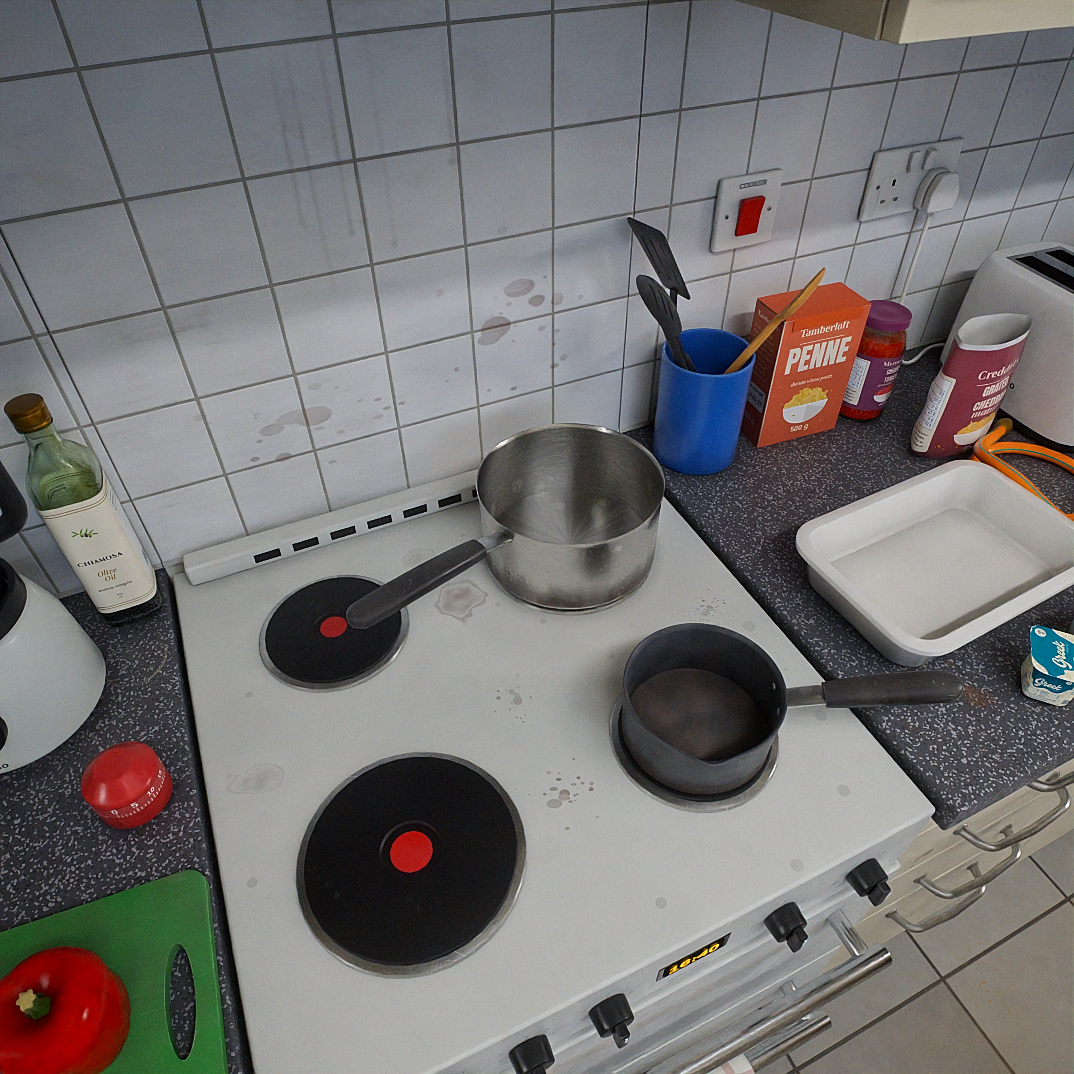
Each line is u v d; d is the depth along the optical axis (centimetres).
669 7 72.6
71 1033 46.6
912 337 120.1
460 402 92.0
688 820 67.2
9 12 53.3
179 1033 54.8
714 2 74.0
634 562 81.8
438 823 66.5
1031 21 52.8
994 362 91.3
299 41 62.1
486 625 83.3
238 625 83.8
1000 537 89.6
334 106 66.3
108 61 57.6
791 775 70.1
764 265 98.2
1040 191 111.0
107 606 79.8
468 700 76.5
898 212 100.4
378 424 89.2
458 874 63.3
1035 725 72.1
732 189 87.5
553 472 95.2
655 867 64.3
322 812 67.4
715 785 66.5
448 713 75.4
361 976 58.4
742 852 65.0
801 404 100.9
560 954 59.4
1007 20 51.9
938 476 89.8
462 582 87.9
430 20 65.1
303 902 62.1
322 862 64.1
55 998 48.2
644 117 78.7
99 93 58.6
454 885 62.6
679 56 76.1
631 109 77.6
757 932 68.1
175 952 58.6
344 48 63.7
